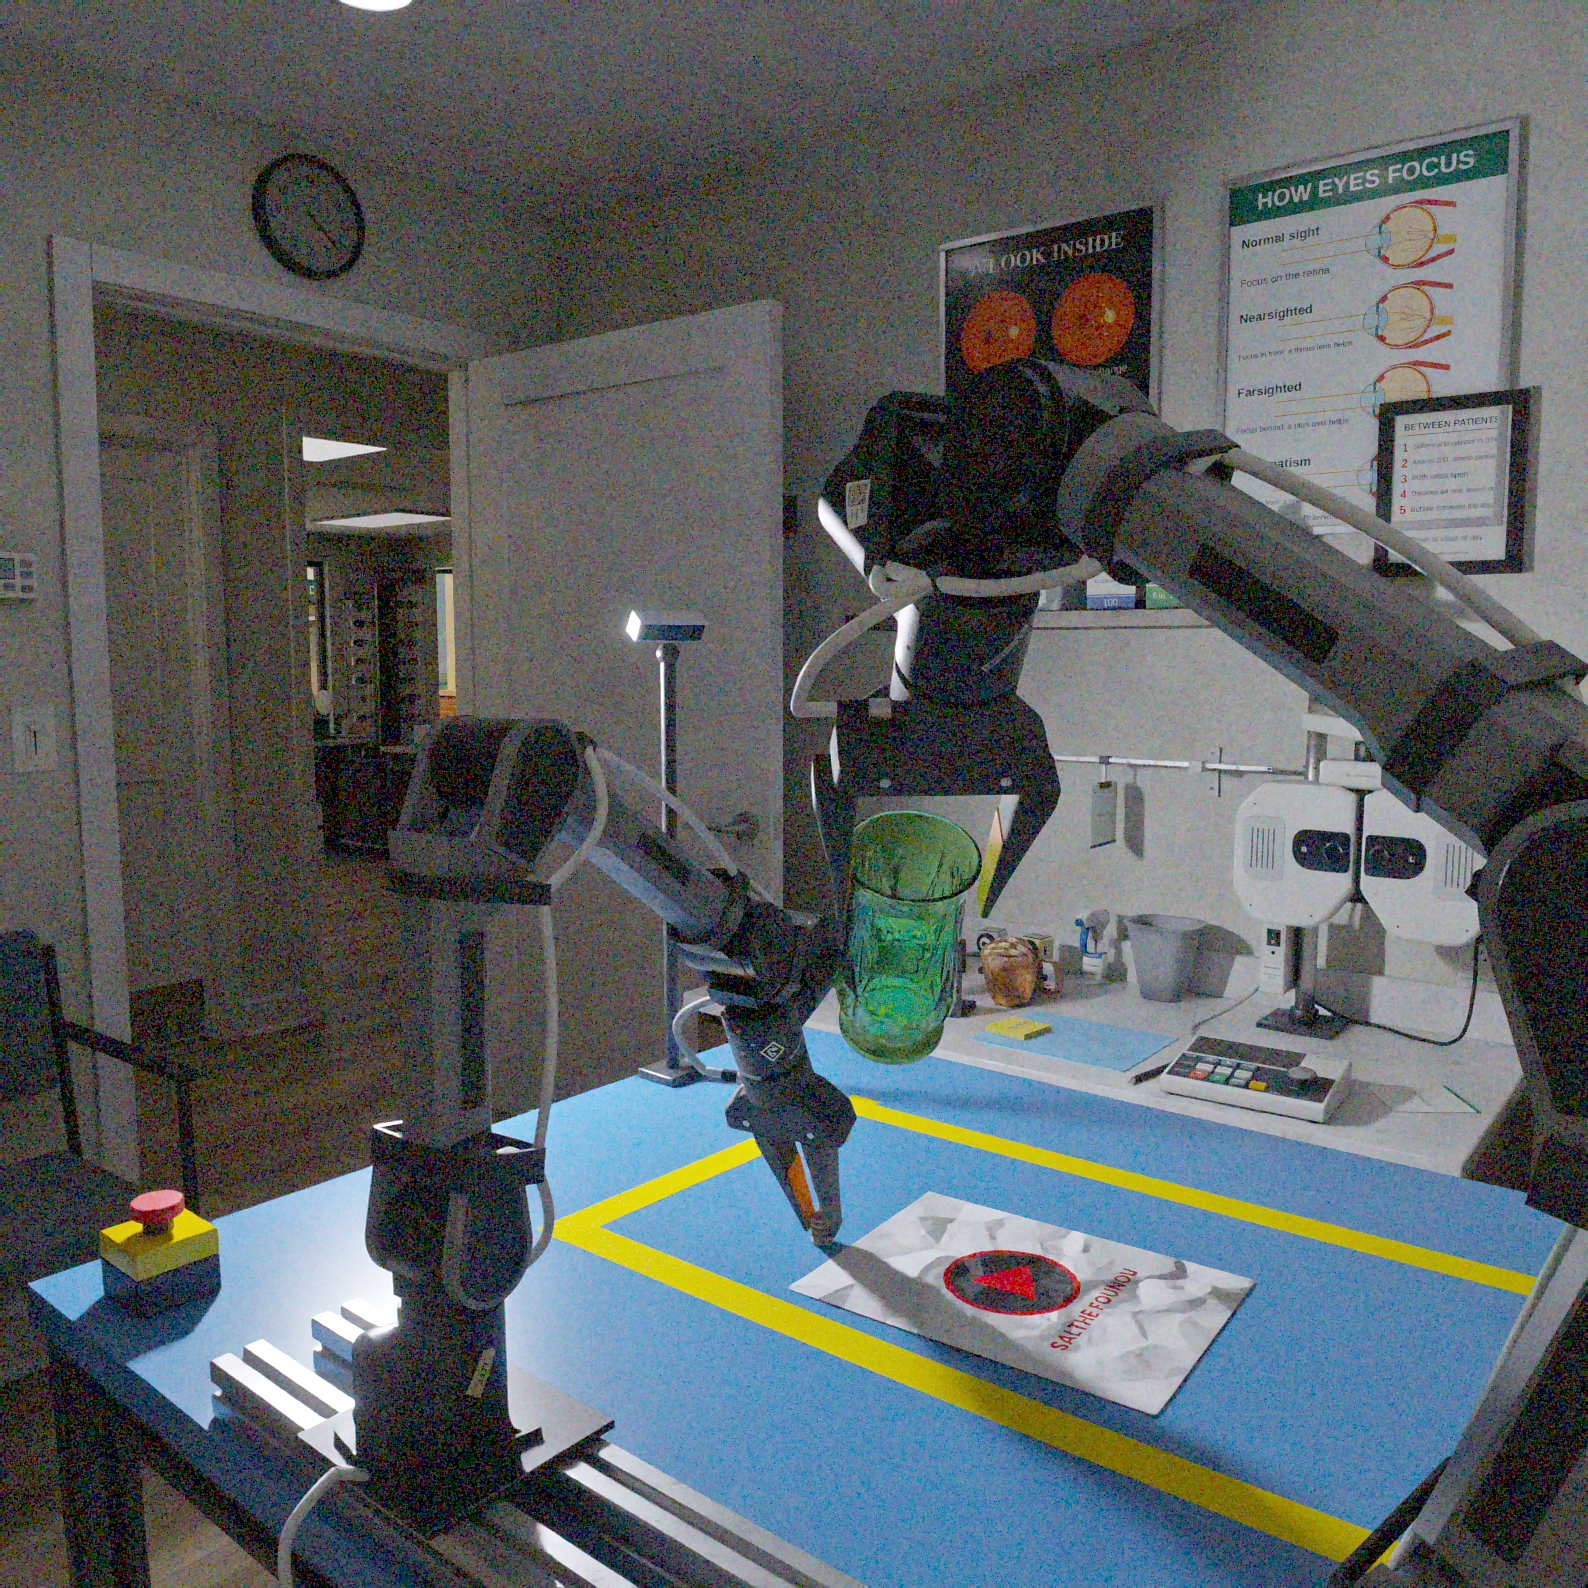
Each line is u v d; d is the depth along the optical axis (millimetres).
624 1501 721
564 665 2949
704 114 2593
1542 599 1952
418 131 2669
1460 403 1981
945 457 523
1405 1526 445
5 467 2288
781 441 2563
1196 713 2311
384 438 4817
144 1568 1080
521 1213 757
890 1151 1341
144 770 4292
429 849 728
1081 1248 1117
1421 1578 440
